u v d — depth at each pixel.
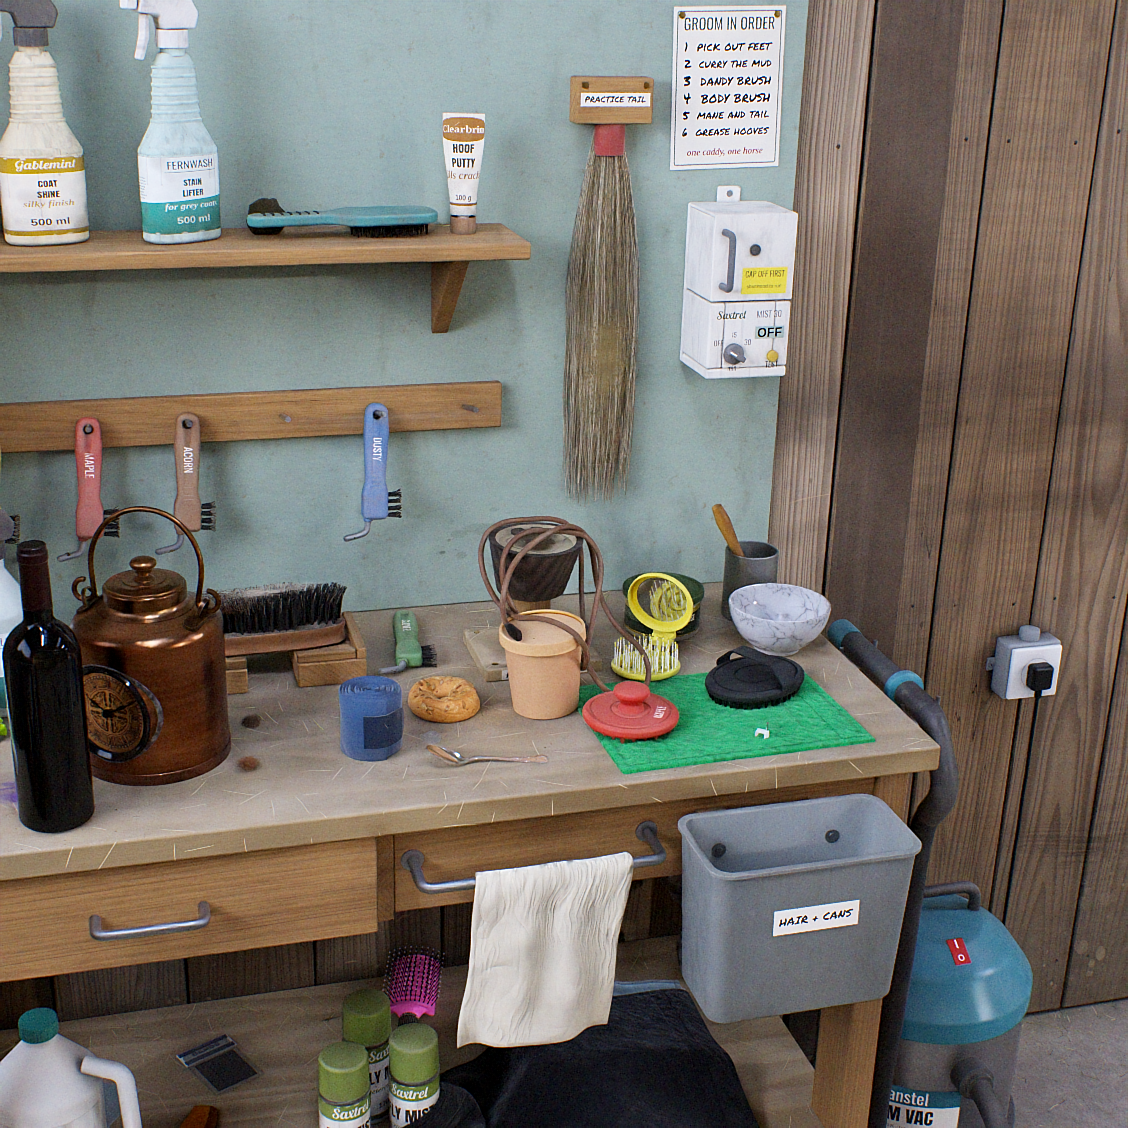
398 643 2.072
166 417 2.027
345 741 1.821
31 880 1.648
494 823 1.802
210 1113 2.129
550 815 1.778
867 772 1.875
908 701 2.042
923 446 2.383
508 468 2.197
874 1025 2.057
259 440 2.089
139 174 1.846
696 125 2.098
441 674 2.035
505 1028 1.807
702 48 2.065
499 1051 2.234
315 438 2.108
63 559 2.011
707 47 2.066
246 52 1.918
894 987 2.158
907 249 2.263
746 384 2.250
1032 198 2.288
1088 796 2.710
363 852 1.743
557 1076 2.139
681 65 2.065
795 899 1.760
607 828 1.846
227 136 1.946
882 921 1.807
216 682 1.770
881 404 2.338
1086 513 2.506
